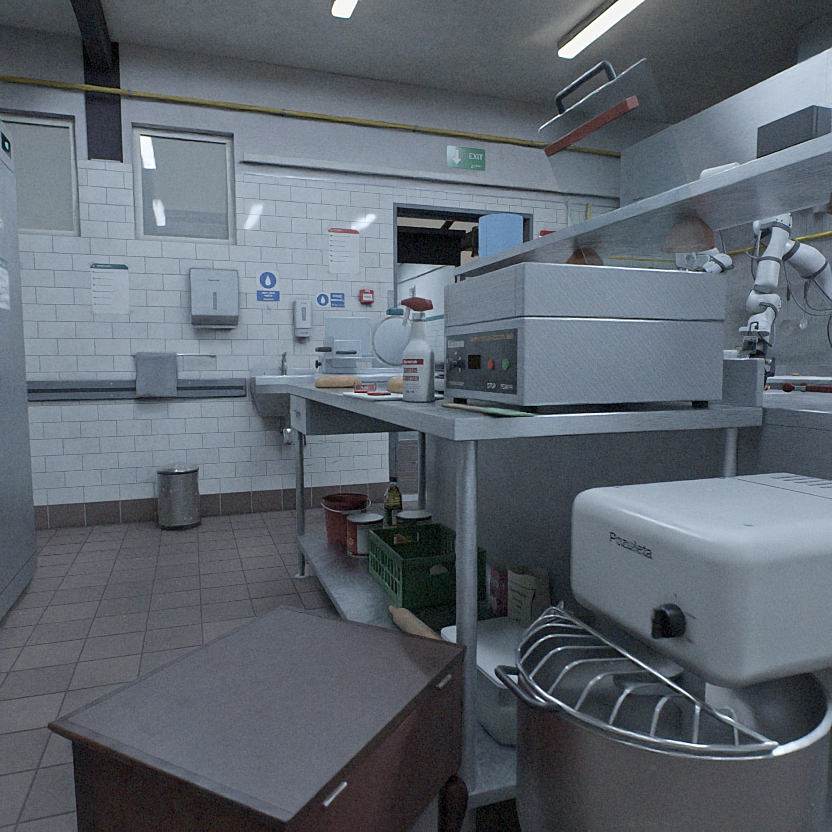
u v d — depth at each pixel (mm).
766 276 2153
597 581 925
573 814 771
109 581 2924
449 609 2059
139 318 3923
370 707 914
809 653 749
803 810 723
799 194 1492
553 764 795
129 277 3886
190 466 3866
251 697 942
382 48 3863
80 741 843
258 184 4092
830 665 775
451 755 1074
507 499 2400
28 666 2098
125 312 3893
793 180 1377
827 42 3481
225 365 4116
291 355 4252
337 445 4408
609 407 1318
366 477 4496
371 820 845
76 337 3816
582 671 1082
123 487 3972
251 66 4023
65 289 3775
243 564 3167
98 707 915
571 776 770
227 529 3839
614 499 917
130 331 3912
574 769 766
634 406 1345
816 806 742
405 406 1374
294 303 4169
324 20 3541
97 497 3926
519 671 863
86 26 3290
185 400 4052
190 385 4034
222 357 4106
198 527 3888
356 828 812
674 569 774
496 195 4649
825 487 975
